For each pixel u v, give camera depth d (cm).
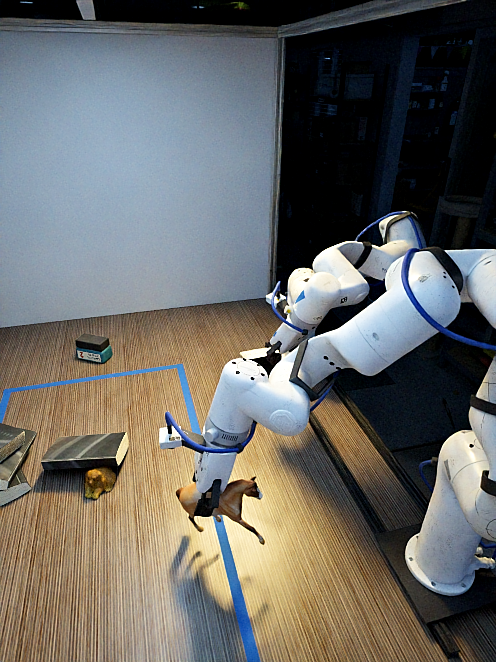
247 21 625.4
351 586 85.0
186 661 74.0
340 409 130.2
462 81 692.6
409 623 79.3
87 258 166.7
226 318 178.6
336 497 103.0
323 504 101.3
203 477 74.6
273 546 92.2
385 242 113.2
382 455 113.5
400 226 109.6
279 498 102.6
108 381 141.4
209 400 133.5
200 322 175.6
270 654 74.9
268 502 101.7
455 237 278.8
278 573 87.2
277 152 163.8
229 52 146.1
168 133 153.1
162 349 158.1
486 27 287.7
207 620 79.6
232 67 148.4
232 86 151.2
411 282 57.6
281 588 84.6
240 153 162.7
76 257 165.5
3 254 158.2
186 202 166.3
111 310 179.5
